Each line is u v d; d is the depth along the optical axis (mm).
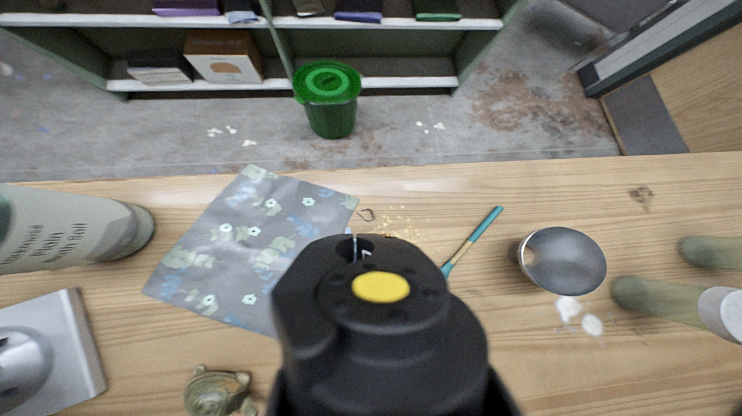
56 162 1164
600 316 275
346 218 280
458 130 1373
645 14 1143
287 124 1306
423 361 52
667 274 294
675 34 1096
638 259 297
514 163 320
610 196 317
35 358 207
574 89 1514
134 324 241
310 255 97
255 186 283
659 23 1146
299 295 64
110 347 234
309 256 96
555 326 269
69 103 1249
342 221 277
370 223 285
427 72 1320
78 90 1272
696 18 1030
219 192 282
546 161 324
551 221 302
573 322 271
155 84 1170
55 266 192
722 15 955
